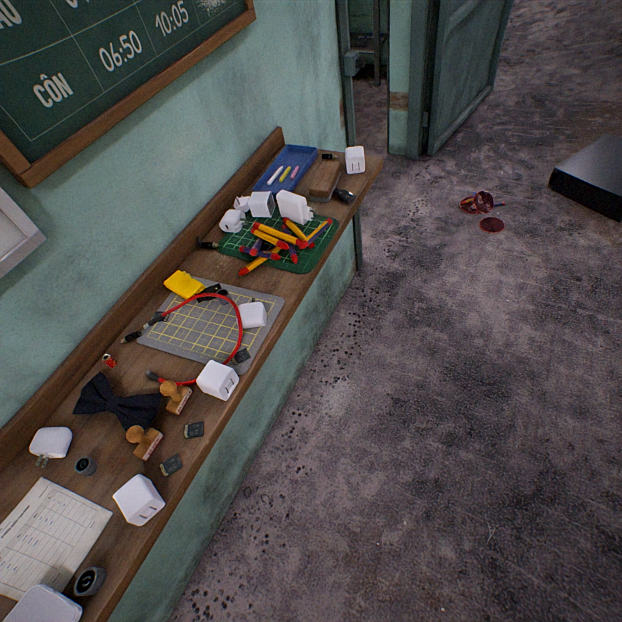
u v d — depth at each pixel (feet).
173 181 2.672
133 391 2.284
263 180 3.322
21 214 1.822
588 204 6.951
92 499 1.936
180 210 2.799
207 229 3.035
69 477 2.020
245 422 4.592
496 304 6.036
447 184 7.899
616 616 3.858
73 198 2.083
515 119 8.975
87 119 1.995
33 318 2.059
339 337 6.056
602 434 4.712
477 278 6.385
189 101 2.606
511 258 6.538
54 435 2.065
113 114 2.085
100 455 2.072
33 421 2.162
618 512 4.253
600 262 6.243
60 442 2.053
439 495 4.564
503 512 4.366
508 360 5.459
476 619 3.870
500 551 4.153
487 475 4.620
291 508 4.695
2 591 1.777
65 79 1.864
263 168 3.482
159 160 2.521
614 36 10.371
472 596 3.966
